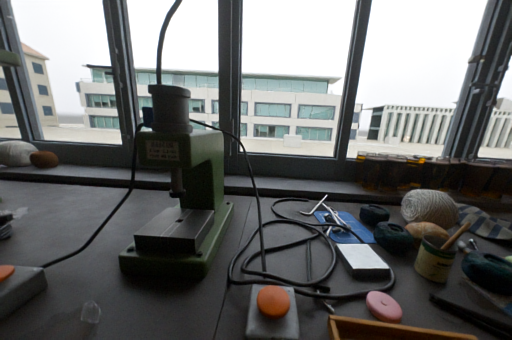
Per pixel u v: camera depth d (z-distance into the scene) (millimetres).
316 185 853
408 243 428
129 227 501
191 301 305
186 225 391
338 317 270
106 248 417
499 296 343
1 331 250
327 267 396
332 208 649
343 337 261
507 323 297
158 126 323
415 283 366
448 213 515
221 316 284
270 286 276
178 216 425
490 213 720
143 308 290
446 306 312
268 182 859
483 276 348
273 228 534
